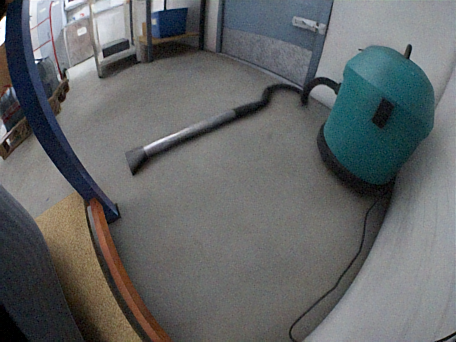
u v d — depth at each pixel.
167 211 0.409
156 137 0.587
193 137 0.602
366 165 0.389
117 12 1.657
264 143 0.613
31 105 0.095
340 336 0.135
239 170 0.523
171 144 0.548
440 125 0.280
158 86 0.871
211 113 0.709
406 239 0.217
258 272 0.328
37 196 0.304
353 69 0.336
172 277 0.296
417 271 0.115
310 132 0.688
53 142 0.156
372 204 0.464
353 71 0.337
